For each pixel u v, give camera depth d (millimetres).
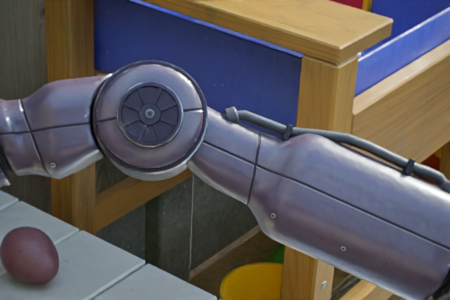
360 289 1345
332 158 661
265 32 1109
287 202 655
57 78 1337
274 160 667
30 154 661
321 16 1133
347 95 1108
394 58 1233
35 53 1564
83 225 1442
